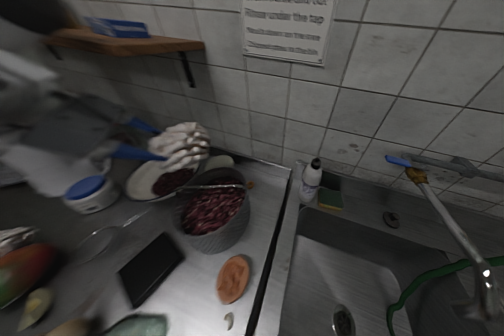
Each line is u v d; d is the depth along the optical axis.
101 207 0.475
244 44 0.379
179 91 0.555
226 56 0.419
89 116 0.194
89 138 0.171
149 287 0.334
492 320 0.175
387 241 0.514
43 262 0.339
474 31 0.257
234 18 0.357
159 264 0.367
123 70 0.579
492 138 0.343
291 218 0.494
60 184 0.495
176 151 0.271
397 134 0.404
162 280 0.359
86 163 0.540
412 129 0.384
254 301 0.348
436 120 0.355
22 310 0.310
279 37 0.347
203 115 0.594
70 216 0.458
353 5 0.283
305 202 0.546
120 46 0.248
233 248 0.428
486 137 0.345
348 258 0.650
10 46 0.184
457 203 0.477
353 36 0.310
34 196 0.497
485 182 0.409
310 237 0.691
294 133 0.509
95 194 0.454
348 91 0.376
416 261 0.519
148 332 0.301
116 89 0.666
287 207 0.524
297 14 0.312
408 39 0.288
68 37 0.261
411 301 0.524
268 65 0.398
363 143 0.451
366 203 0.564
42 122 0.146
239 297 0.326
